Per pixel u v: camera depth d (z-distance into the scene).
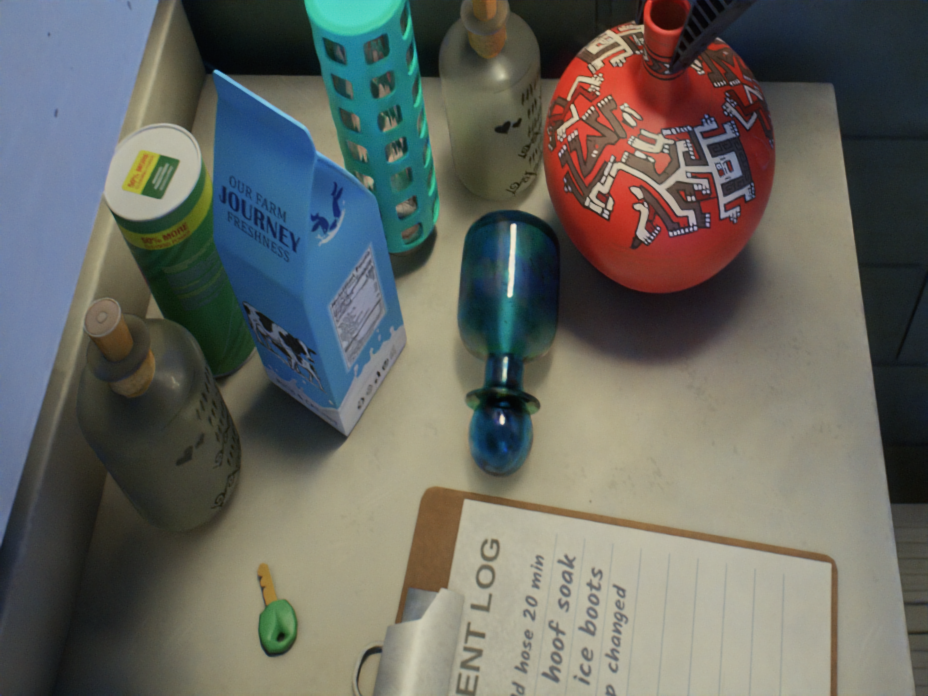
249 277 0.725
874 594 0.777
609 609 0.761
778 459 0.827
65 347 0.759
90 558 0.776
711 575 0.775
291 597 0.766
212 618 0.757
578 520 0.793
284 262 0.694
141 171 0.730
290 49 1.032
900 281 1.308
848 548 0.794
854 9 1.002
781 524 0.801
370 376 0.827
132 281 0.847
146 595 0.764
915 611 1.438
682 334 0.880
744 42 1.031
